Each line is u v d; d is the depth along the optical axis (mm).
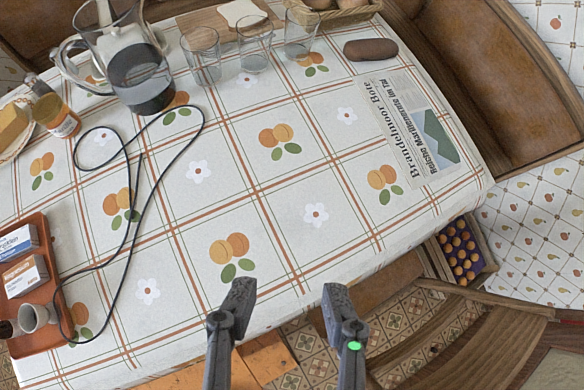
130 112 430
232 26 487
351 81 518
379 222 437
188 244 386
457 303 535
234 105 462
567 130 536
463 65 797
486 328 412
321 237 418
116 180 394
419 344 493
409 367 1068
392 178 468
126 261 363
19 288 289
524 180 793
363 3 533
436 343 1117
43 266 323
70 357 300
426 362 1084
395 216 444
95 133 409
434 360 1067
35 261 309
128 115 427
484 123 857
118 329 331
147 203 389
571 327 663
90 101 423
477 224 1112
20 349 280
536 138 648
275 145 452
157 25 496
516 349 322
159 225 387
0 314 276
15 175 360
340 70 522
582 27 395
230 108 459
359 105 503
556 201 684
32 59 650
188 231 391
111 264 357
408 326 1124
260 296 377
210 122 446
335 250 413
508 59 625
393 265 719
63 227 357
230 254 392
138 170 400
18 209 346
